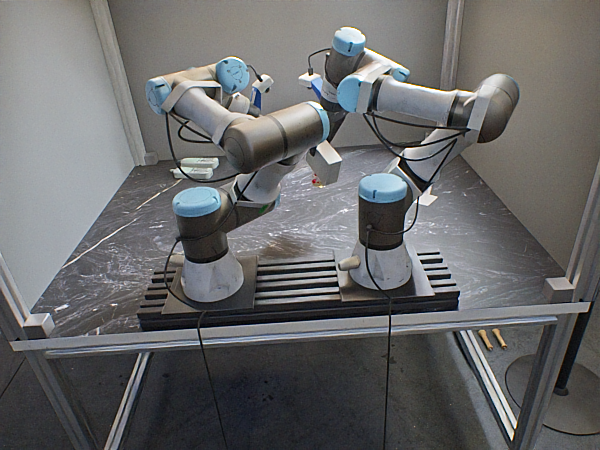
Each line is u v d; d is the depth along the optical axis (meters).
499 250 1.060
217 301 0.900
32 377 1.797
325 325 0.908
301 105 0.736
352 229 1.187
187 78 0.784
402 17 1.479
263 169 0.808
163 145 1.684
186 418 1.583
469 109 0.701
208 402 1.635
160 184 1.523
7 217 0.936
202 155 1.708
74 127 1.246
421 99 0.741
